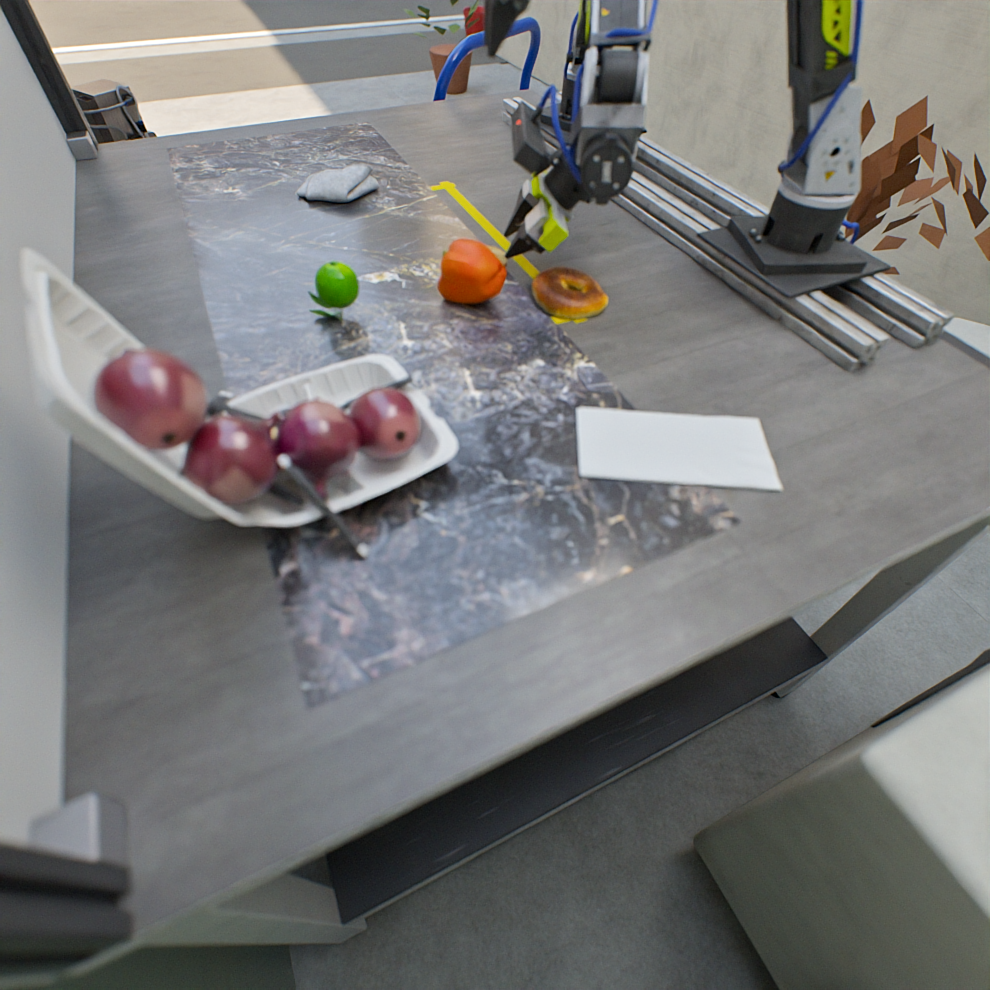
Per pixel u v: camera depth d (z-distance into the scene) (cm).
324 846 36.3
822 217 70.1
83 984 43.8
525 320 73.6
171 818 36.4
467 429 60.2
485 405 62.7
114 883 32.5
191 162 105.6
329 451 47.0
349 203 95.3
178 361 40.2
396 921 94.9
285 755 39.0
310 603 46.5
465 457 57.5
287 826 36.3
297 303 75.3
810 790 58.8
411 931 94.1
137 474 38.5
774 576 49.0
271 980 80.6
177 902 33.6
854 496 55.1
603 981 90.4
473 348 69.5
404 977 90.3
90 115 166.3
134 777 38.0
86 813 33.4
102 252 83.5
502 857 101.0
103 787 37.5
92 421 32.7
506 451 58.1
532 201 78.6
